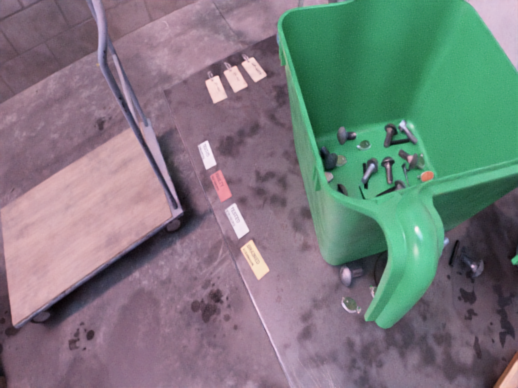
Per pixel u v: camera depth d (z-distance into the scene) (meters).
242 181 0.576
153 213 1.344
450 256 0.532
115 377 1.259
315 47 0.463
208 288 1.423
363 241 0.403
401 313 0.287
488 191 0.358
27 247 1.265
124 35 2.089
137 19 2.066
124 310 1.369
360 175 0.584
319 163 0.313
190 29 2.113
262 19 2.165
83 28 1.879
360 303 0.498
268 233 0.539
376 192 0.571
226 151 0.600
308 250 0.529
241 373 1.292
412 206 0.238
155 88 1.887
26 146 1.708
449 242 0.542
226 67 0.689
